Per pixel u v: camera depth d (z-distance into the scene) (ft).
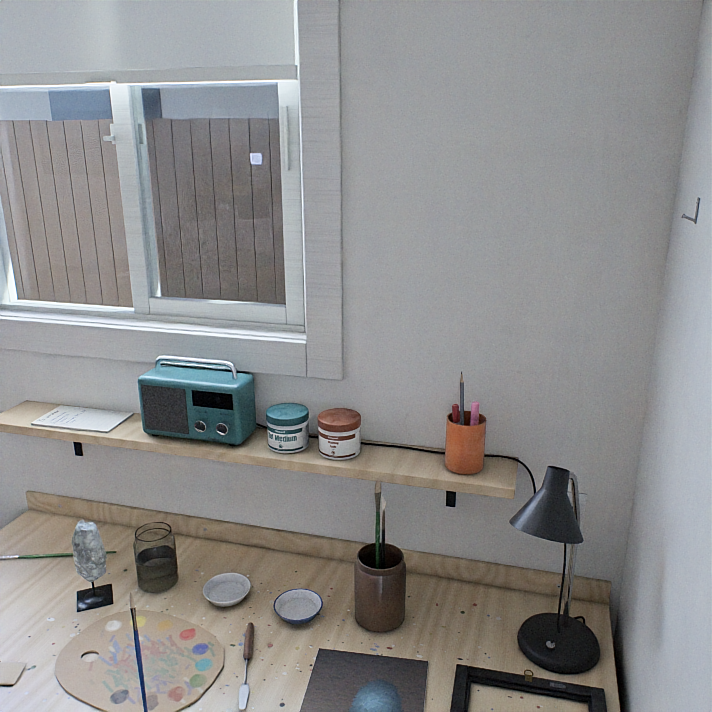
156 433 4.709
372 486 4.809
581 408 4.239
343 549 4.981
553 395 4.262
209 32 4.192
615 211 3.846
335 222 4.246
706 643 2.413
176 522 5.325
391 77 3.949
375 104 4.019
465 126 3.922
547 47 3.689
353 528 4.958
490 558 4.731
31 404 5.317
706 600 2.459
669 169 3.710
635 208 3.814
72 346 5.073
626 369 4.094
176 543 5.238
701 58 3.359
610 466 4.302
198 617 4.439
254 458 4.470
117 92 4.613
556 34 3.659
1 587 4.737
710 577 2.432
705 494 2.595
